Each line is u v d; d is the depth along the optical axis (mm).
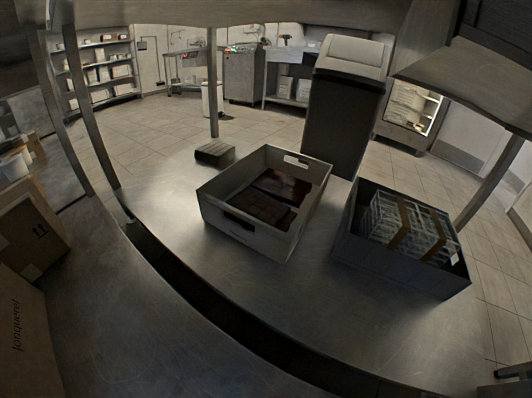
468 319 283
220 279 404
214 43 735
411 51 170
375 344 288
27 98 1225
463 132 1597
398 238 401
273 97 2410
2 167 457
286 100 2292
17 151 597
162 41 3323
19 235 223
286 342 444
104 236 442
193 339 288
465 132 1579
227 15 503
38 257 276
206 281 397
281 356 410
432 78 297
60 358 165
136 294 336
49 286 270
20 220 224
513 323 324
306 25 2082
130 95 3348
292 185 680
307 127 895
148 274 383
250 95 2428
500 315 378
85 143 1457
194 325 311
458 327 275
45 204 357
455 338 255
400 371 231
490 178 400
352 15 368
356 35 1846
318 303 372
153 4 308
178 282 561
